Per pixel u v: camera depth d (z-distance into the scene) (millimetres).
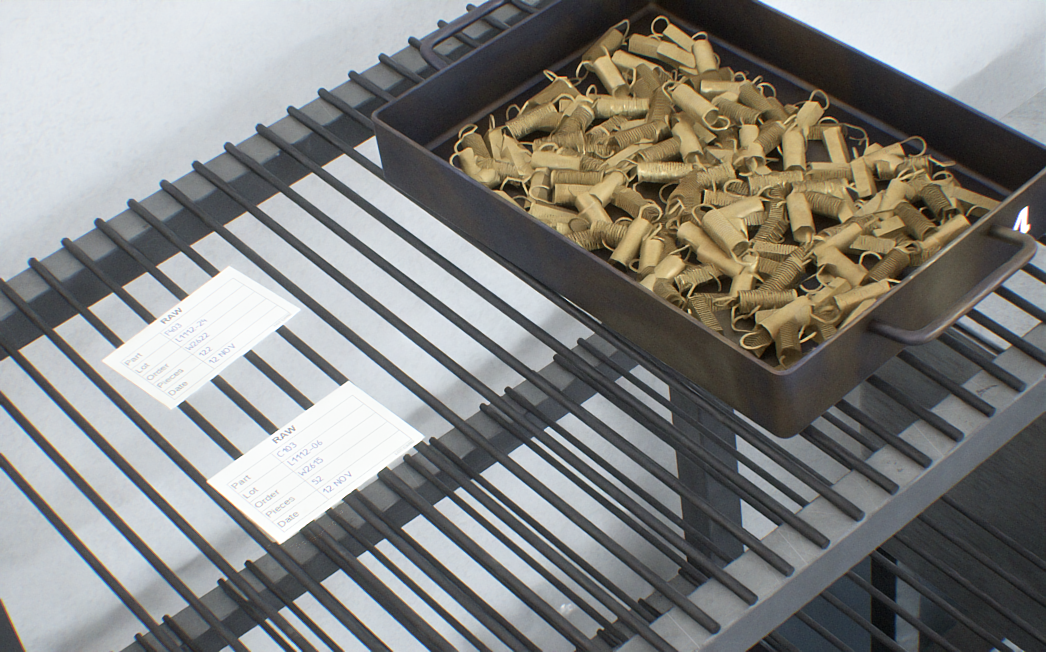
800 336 1136
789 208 1197
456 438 1616
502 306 1191
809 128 1258
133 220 1301
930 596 1437
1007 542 1464
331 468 1112
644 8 1377
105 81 1334
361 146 1512
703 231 1187
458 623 1474
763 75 1312
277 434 1136
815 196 1198
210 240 1460
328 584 1724
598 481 1084
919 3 1875
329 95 1361
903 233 1183
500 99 1324
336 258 1550
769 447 1085
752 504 1523
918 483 1067
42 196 1345
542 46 1328
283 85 1435
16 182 1325
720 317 1155
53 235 1366
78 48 1307
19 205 1336
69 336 1416
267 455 1125
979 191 1206
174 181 1325
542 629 1959
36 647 1536
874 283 1138
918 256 1164
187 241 1318
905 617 1427
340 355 1602
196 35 1365
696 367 1111
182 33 1356
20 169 1323
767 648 1793
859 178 1215
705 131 1265
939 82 1956
